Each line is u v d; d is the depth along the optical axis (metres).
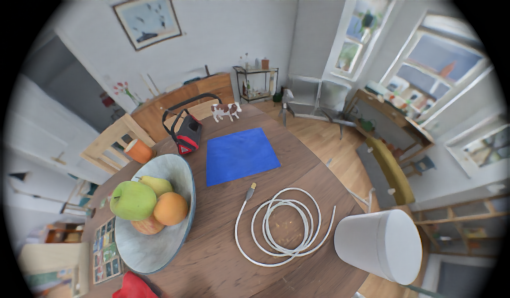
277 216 0.198
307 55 1.119
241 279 0.131
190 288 0.111
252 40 0.935
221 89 1.141
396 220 0.067
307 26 0.734
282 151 0.291
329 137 1.396
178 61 0.757
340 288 0.100
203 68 1.012
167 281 0.110
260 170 0.256
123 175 0.260
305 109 1.110
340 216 0.184
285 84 1.956
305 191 0.220
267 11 0.593
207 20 0.509
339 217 0.184
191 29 0.523
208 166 0.268
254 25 0.741
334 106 1.191
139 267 0.072
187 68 0.894
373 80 0.847
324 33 0.668
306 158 0.276
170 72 0.806
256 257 0.155
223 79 1.037
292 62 1.441
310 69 1.269
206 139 0.332
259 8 0.540
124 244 0.089
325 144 1.306
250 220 0.195
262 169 0.257
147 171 0.186
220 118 0.393
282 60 1.406
